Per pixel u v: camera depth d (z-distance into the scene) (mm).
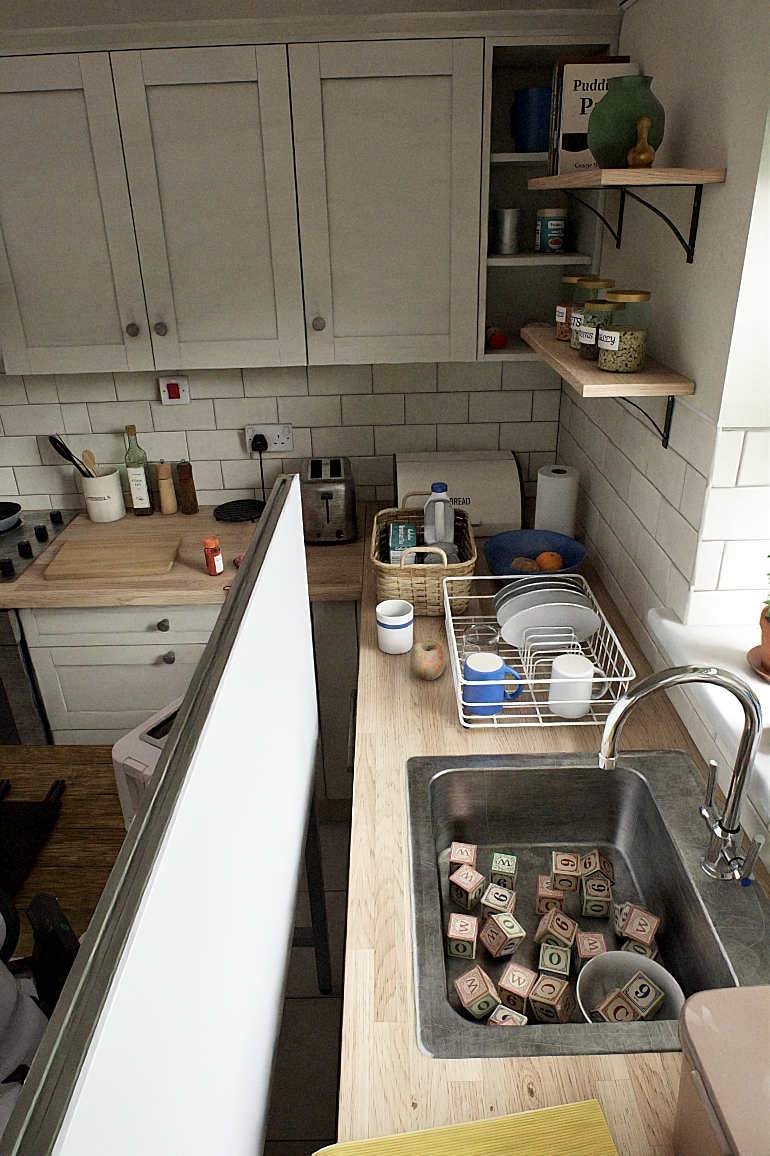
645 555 1616
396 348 1975
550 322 2234
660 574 1529
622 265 1713
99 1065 430
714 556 1349
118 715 2188
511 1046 880
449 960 1175
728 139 1166
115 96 1724
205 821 675
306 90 1715
